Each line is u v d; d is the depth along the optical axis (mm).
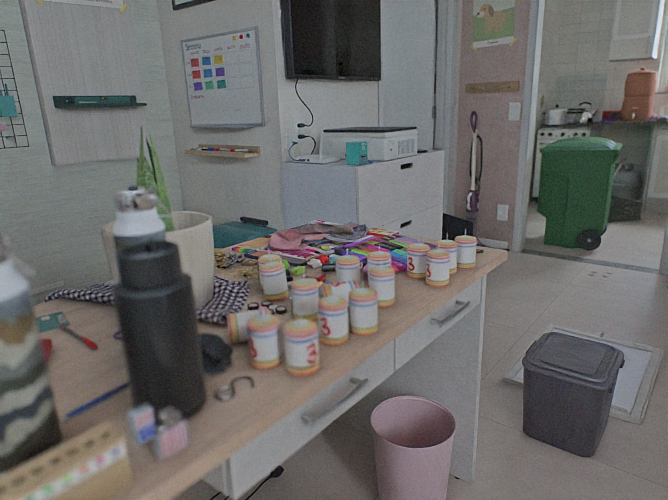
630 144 5230
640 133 5149
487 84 3544
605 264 3388
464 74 3647
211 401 664
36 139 2310
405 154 2348
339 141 2356
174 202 2944
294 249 1320
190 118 2709
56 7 2238
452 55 3538
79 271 2563
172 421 557
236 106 2452
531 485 1476
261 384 701
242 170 2556
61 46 2279
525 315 2634
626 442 1645
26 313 504
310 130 2478
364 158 2162
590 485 1469
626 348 2241
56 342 853
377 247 1298
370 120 2870
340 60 2463
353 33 2510
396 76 3821
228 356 757
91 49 2384
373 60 2679
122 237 713
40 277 2418
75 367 766
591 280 3102
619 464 1548
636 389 1927
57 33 2258
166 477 529
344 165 2133
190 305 601
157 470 540
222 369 738
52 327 912
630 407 1818
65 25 2278
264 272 982
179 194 2962
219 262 1267
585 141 3537
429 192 2584
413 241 1354
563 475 1511
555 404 1583
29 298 512
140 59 2644
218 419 625
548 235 3862
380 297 943
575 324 2510
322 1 2296
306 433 782
